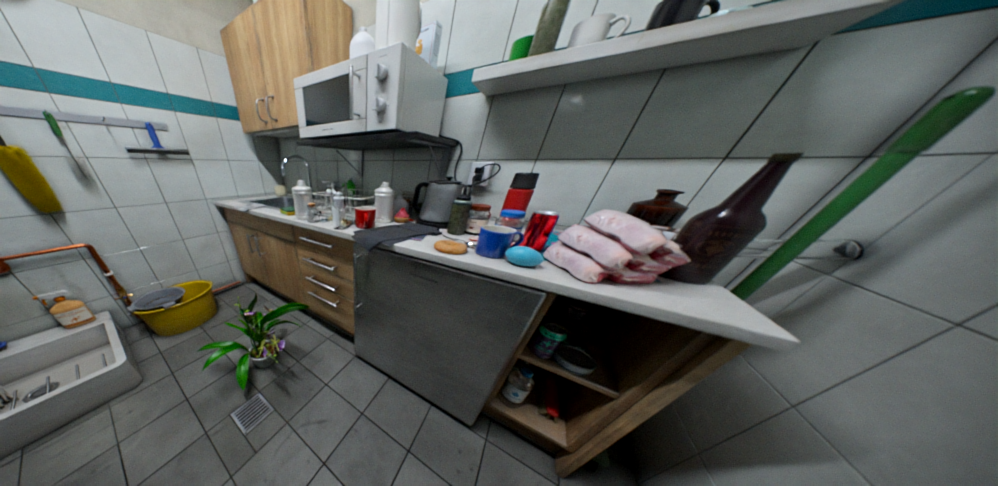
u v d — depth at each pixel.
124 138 1.054
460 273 0.573
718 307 0.377
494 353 0.606
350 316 1.050
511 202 0.767
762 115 0.524
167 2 1.023
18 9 0.772
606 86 0.643
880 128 0.457
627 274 0.436
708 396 0.584
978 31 0.384
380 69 0.606
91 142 0.984
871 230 0.429
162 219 1.263
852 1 0.353
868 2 0.347
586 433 0.600
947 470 0.284
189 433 0.791
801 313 0.476
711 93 0.552
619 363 0.577
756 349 0.526
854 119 0.468
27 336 1.017
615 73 0.606
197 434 0.788
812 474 0.381
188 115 1.204
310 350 1.149
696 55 0.506
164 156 1.183
